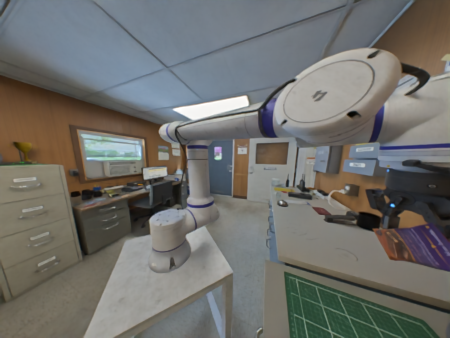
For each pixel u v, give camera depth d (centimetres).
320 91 12.0
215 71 104.8
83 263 117.1
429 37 49.6
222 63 95.8
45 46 82.0
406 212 53.3
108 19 65.2
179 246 54.1
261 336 70.0
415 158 17.2
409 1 57.3
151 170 228.8
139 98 154.1
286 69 101.9
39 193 94.9
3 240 82.9
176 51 85.2
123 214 150.9
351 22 66.3
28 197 90.6
